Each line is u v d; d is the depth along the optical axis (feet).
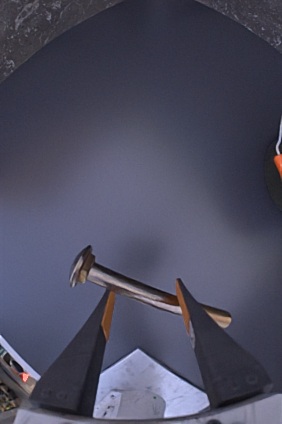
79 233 1.257
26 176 1.313
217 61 1.372
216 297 1.182
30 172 1.315
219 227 1.231
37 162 1.321
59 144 1.328
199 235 1.230
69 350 0.282
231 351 0.241
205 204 1.249
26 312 1.208
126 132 1.317
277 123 1.295
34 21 1.134
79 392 0.193
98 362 0.293
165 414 1.037
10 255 1.257
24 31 1.157
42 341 1.180
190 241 1.228
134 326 1.181
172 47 1.400
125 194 1.273
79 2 1.245
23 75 1.433
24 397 2.091
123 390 1.080
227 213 1.238
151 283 1.209
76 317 1.198
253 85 1.338
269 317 1.143
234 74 1.353
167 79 1.358
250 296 1.171
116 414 0.837
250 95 1.327
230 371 0.202
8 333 1.190
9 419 3.583
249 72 1.354
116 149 1.307
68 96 1.372
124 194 1.273
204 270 1.206
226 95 1.330
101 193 1.279
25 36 1.215
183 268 1.212
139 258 1.229
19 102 1.394
